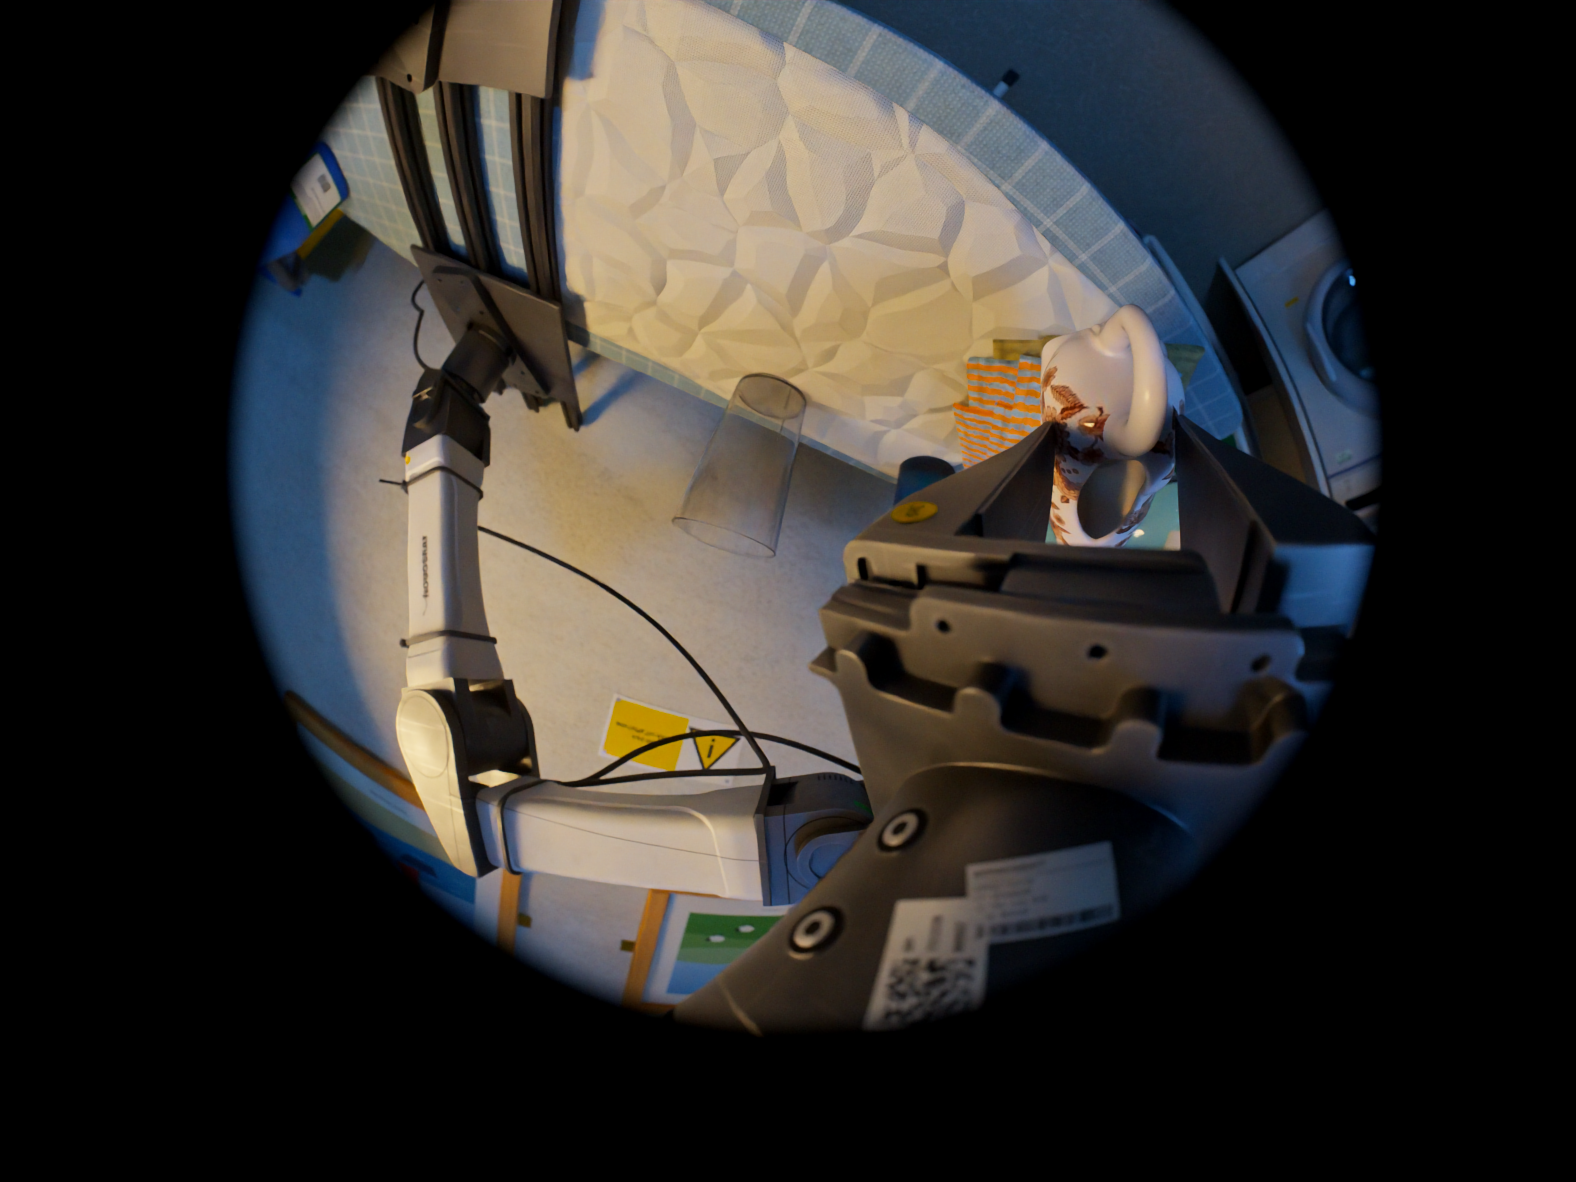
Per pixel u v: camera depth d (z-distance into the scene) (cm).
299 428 31.7
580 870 12.4
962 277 20.7
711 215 21.0
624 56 12.2
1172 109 44.3
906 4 49.2
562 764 38.2
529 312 28.9
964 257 19.4
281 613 22.7
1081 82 51.0
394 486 39.6
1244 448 39.3
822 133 15.3
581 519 51.4
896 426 36.1
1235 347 86.9
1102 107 53.7
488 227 22.9
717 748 47.4
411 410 24.6
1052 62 50.1
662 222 22.0
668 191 19.8
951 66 11.3
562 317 29.3
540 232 21.6
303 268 26.2
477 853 10.5
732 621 55.4
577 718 41.7
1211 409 20.9
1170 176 58.5
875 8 51.7
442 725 13.9
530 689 40.4
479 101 13.5
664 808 15.9
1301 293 44.3
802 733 53.0
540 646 43.2
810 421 39.1
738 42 11.6
